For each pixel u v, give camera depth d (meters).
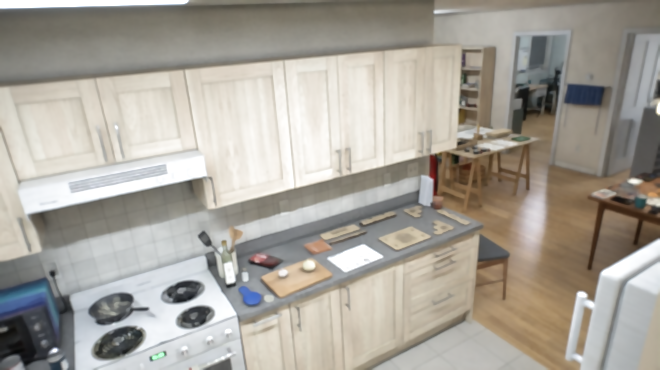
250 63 2.166
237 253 2.778
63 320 2.252
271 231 2.877
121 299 2.357
